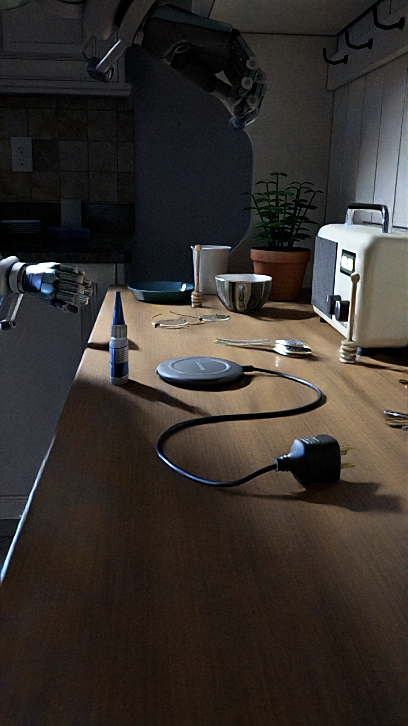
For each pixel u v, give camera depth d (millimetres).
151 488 446
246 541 380
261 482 458
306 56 1248
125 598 325
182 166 2260
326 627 307
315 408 616
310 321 1029
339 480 463
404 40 886
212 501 428
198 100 2205
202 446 520
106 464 483
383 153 1008
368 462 495
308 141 1292
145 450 510
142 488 445
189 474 460
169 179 2268
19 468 1854
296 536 387
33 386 1790
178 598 326
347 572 351
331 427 567
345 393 664
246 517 408
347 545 378
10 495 1887
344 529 396
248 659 285
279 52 1242
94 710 255
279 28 1195
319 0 1015
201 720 251
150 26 443
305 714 255
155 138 2227
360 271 780
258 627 306
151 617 311
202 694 264
